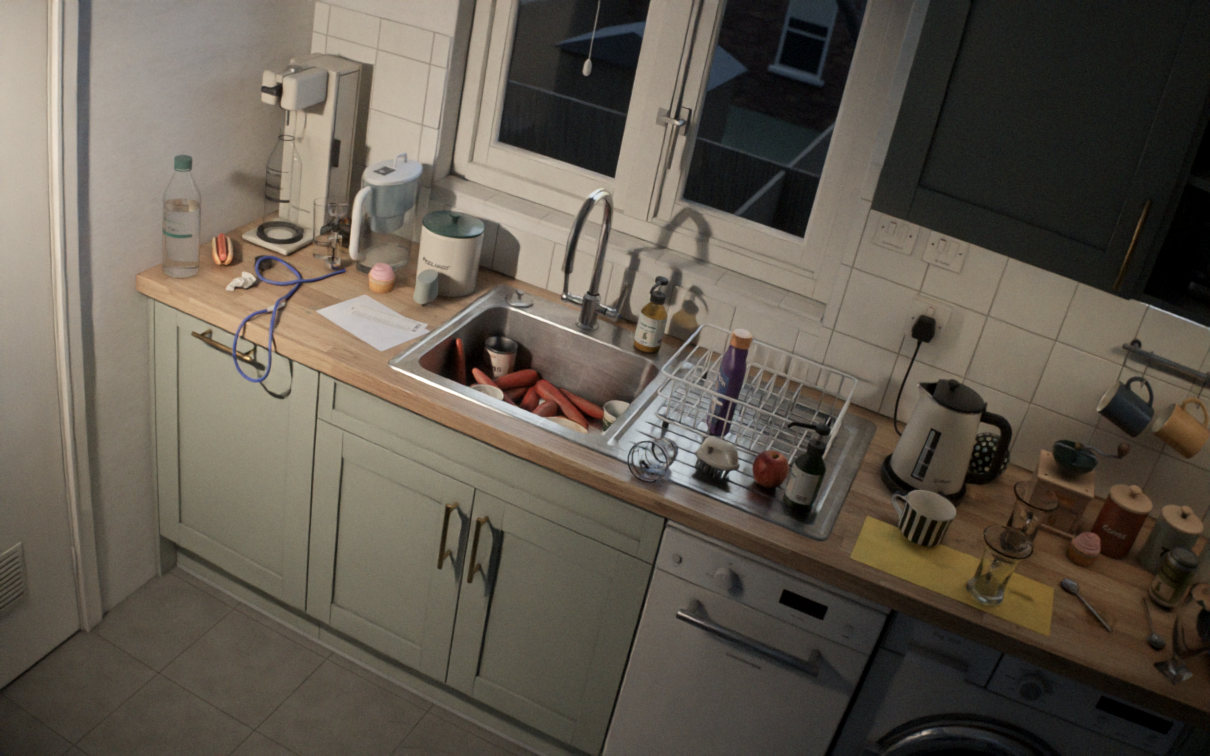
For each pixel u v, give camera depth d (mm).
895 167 1961
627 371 2541
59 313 2240
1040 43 1778
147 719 2480
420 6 2586
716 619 2154
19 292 2123
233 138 2597
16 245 2073
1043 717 1976
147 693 2548
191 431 2629
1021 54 1799
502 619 2423
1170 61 1694
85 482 2491
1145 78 1723
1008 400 2340
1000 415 2129
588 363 2576
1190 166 1753
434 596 2473
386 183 2511
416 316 2501
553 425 2207
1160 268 2013
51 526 2446
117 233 2338
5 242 2042
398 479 2382
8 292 2094
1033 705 1971
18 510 2323
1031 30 1776
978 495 2255
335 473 2457
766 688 2168
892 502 2116
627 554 2202
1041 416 2321
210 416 2578
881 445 2365
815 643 2078
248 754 2458
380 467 2391
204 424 2598
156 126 2332
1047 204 1875
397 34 2631
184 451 2669
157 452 2705
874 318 2404
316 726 2574
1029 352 2282
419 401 2221
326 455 2448
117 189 2289
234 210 2703
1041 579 2030
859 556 2002
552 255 2687
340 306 2476
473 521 2337
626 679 2312
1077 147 1816
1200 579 2066
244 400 2507
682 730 2303
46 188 2096
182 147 2438
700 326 2425
